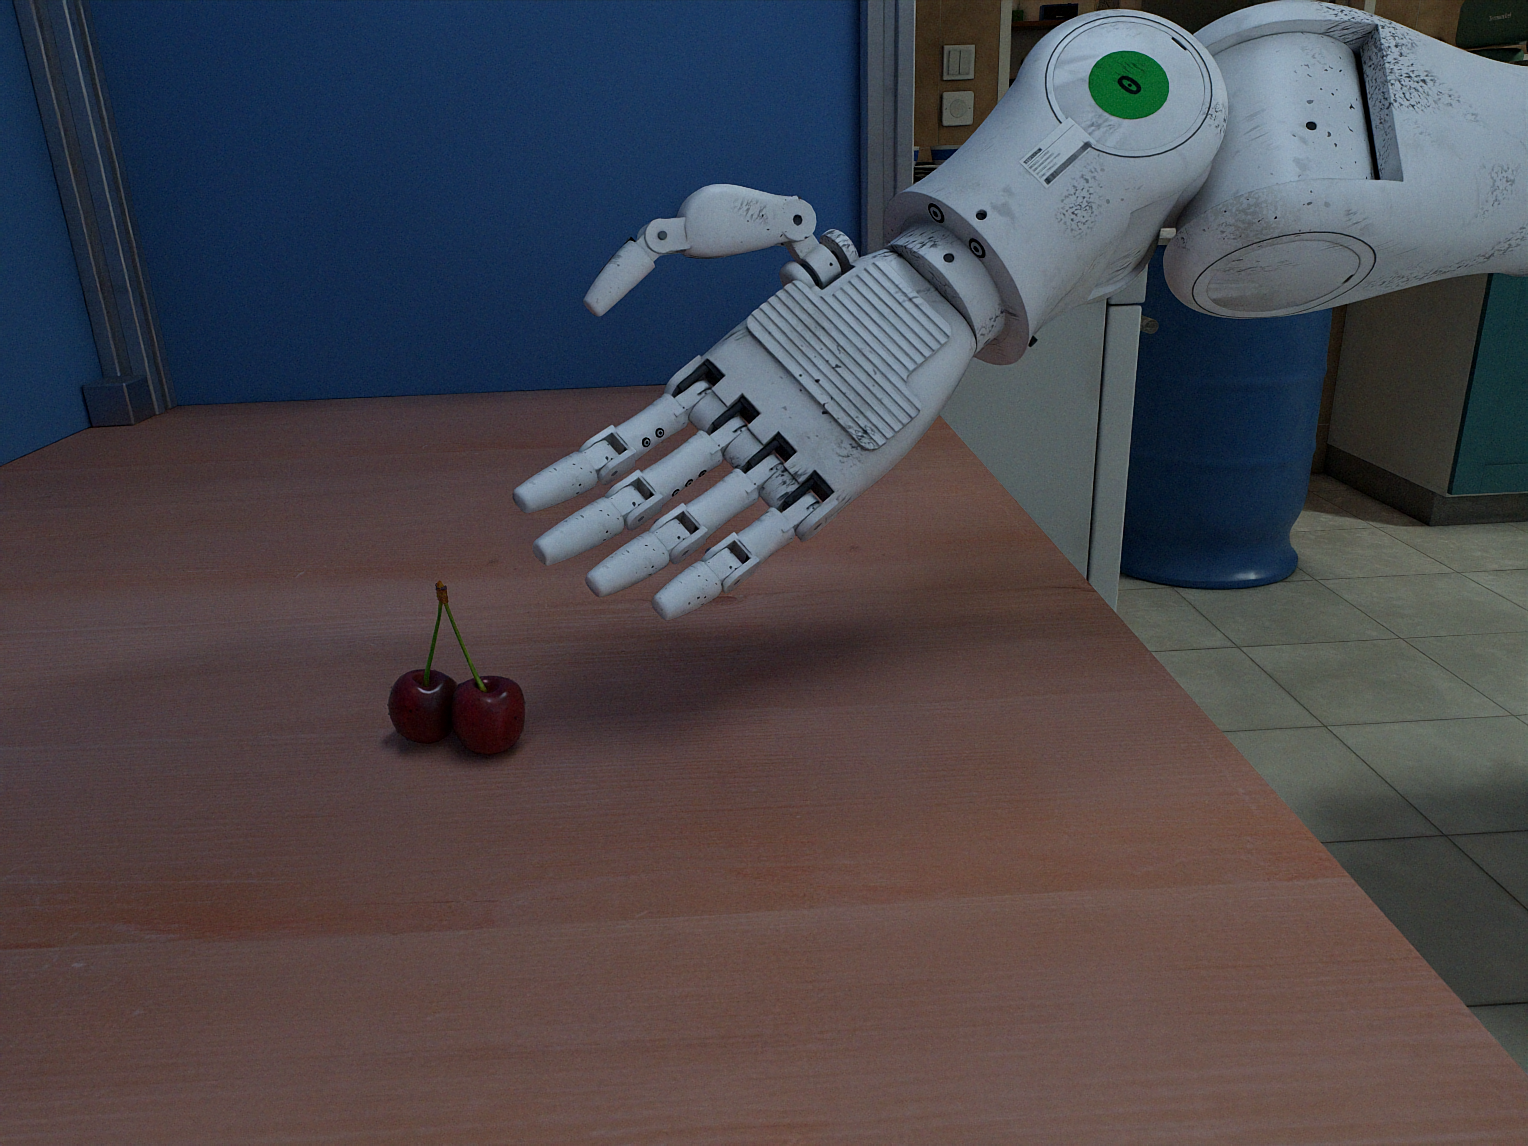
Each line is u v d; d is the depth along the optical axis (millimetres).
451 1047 267
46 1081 262
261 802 374
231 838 354
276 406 1005
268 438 886
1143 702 418
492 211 976
